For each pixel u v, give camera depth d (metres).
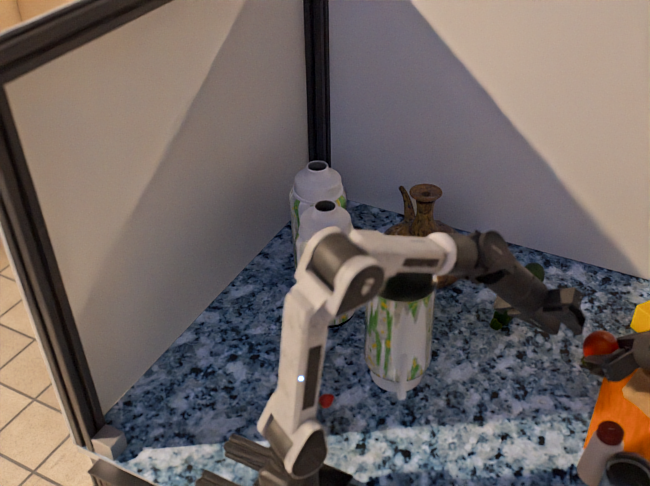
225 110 1.364
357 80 1.607
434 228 1.501
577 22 1.325
